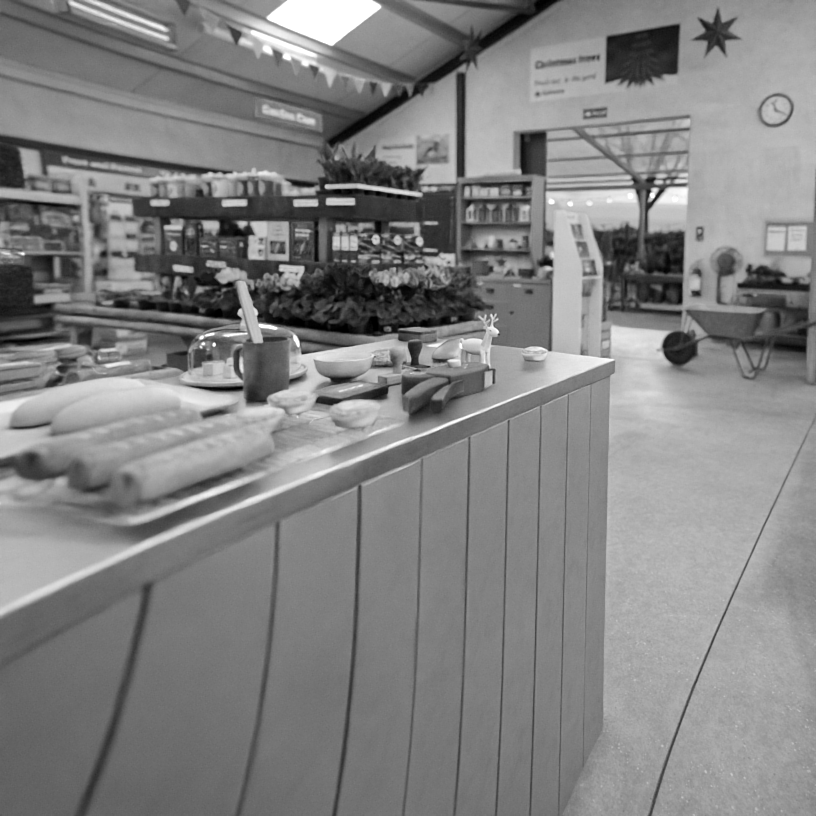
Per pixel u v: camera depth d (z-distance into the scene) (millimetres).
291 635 689
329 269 3331
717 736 1484
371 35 8810
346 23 8535
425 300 3613
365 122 10815
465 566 960
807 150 7374
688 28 8019
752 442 3625
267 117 7969
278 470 674
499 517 1037
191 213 4214
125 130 8671
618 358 6255
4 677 512
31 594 510
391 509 805
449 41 9302
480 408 983
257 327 1046
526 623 1136
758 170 7652
